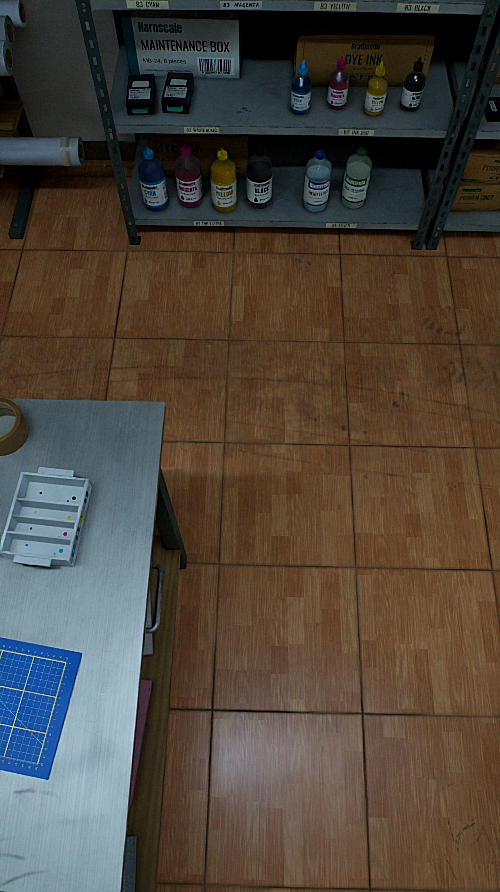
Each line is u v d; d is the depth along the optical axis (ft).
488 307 7.658
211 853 5.210
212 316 7.611
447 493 6.605
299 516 6.502
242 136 7.513
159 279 7.863
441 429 6.933
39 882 2.791
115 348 7.415
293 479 6.682
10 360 7.350
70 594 3.359
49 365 7.317
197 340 7.460
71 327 7.551
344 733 5.609
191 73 6.718
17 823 2.893
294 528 6.446
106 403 3.868
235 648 5.934
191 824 5.303
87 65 7.612
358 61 6.591
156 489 3.620
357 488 6.634
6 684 3.150
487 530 6.427
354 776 5.458
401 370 7.267
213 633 5.995
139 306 7.682
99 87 6.216
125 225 8.262
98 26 7.195
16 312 7.653
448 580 6.205
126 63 7.042
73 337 7.487
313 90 6.818
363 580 6.210
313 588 6.178
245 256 8.020
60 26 7.201
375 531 6.429
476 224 7.677
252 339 7.462
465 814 5.323
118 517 3.547
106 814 2.910
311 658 5.892
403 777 5.452
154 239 8.152
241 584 6.198
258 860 5.186
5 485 3.634
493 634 5.977
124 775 2.982
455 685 5.780
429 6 5.471
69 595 3.357
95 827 2.887
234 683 5.798
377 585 6.188
